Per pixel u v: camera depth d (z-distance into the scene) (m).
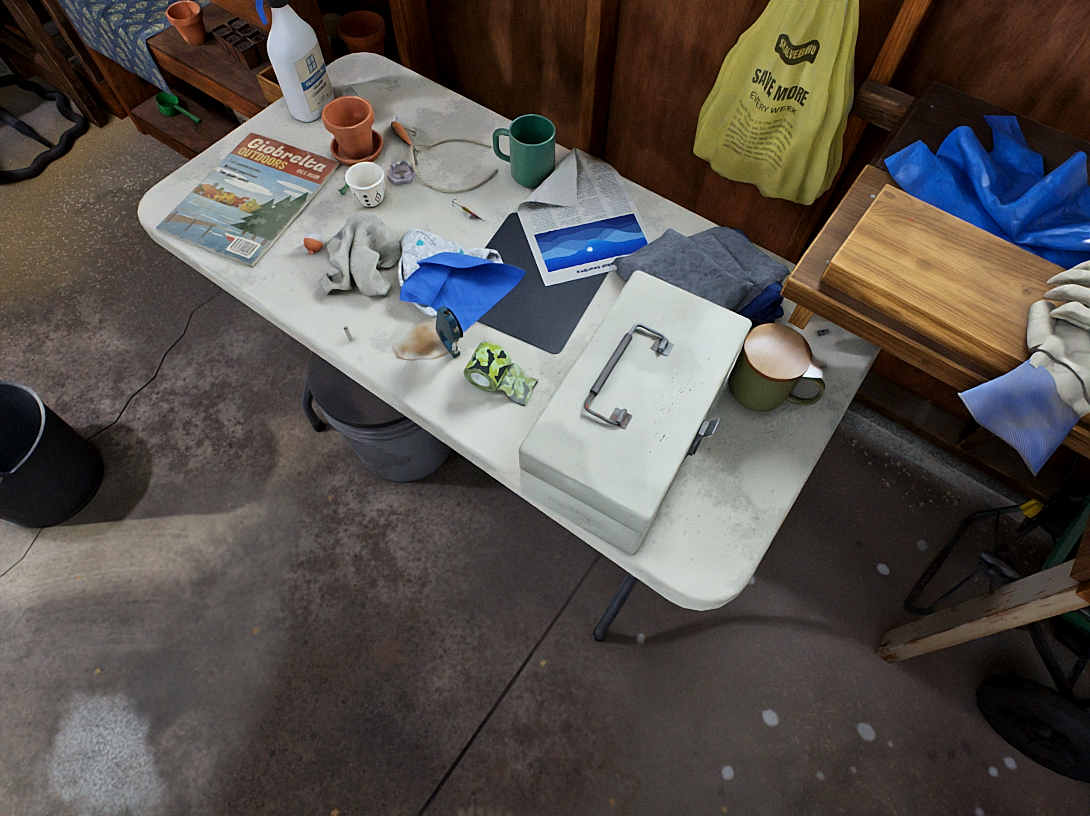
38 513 1.553
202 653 1.489
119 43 1.851
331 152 1.184
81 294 1.971
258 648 1.496
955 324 0.793
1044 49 1.037
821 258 0.890
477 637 1.513
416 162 1.189
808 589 1.576
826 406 0.964
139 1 1.839
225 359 1.866
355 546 1.612
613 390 0.812
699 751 1.407
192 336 1.903
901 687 1.474
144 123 2.223
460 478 1.701
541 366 0.990
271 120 1.248
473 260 1.042
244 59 1.672
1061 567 1.003
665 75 1.487
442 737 1.414
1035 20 1.017
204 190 1.147
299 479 1.694
